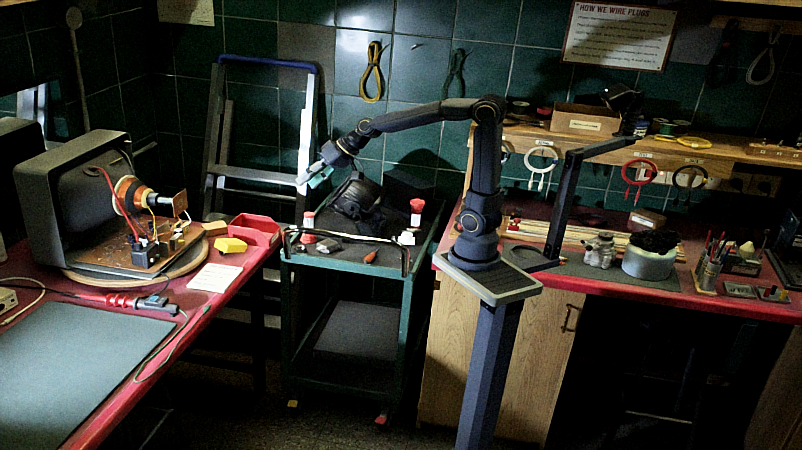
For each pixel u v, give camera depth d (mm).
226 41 2465
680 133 2213
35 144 1941
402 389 2365
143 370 1564
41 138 1960
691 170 2094
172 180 2818
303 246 2166
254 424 2439
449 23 2270
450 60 2313
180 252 1987
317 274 2904
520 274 1734
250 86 2534
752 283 2035
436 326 2200
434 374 2303
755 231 2382
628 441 2482
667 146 2094
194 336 1730
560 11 2179
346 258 2142
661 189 2402
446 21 2269
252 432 2402
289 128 2587
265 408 2518
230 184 2769
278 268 2932
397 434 2439
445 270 1772
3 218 1994
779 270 2096
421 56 2345
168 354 1624
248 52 2469
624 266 2044
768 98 2181
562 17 2187
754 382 2497
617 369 2558
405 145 2522
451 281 2101
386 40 2342
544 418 2299
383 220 2365
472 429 1904
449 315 2167
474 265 1726
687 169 2095
